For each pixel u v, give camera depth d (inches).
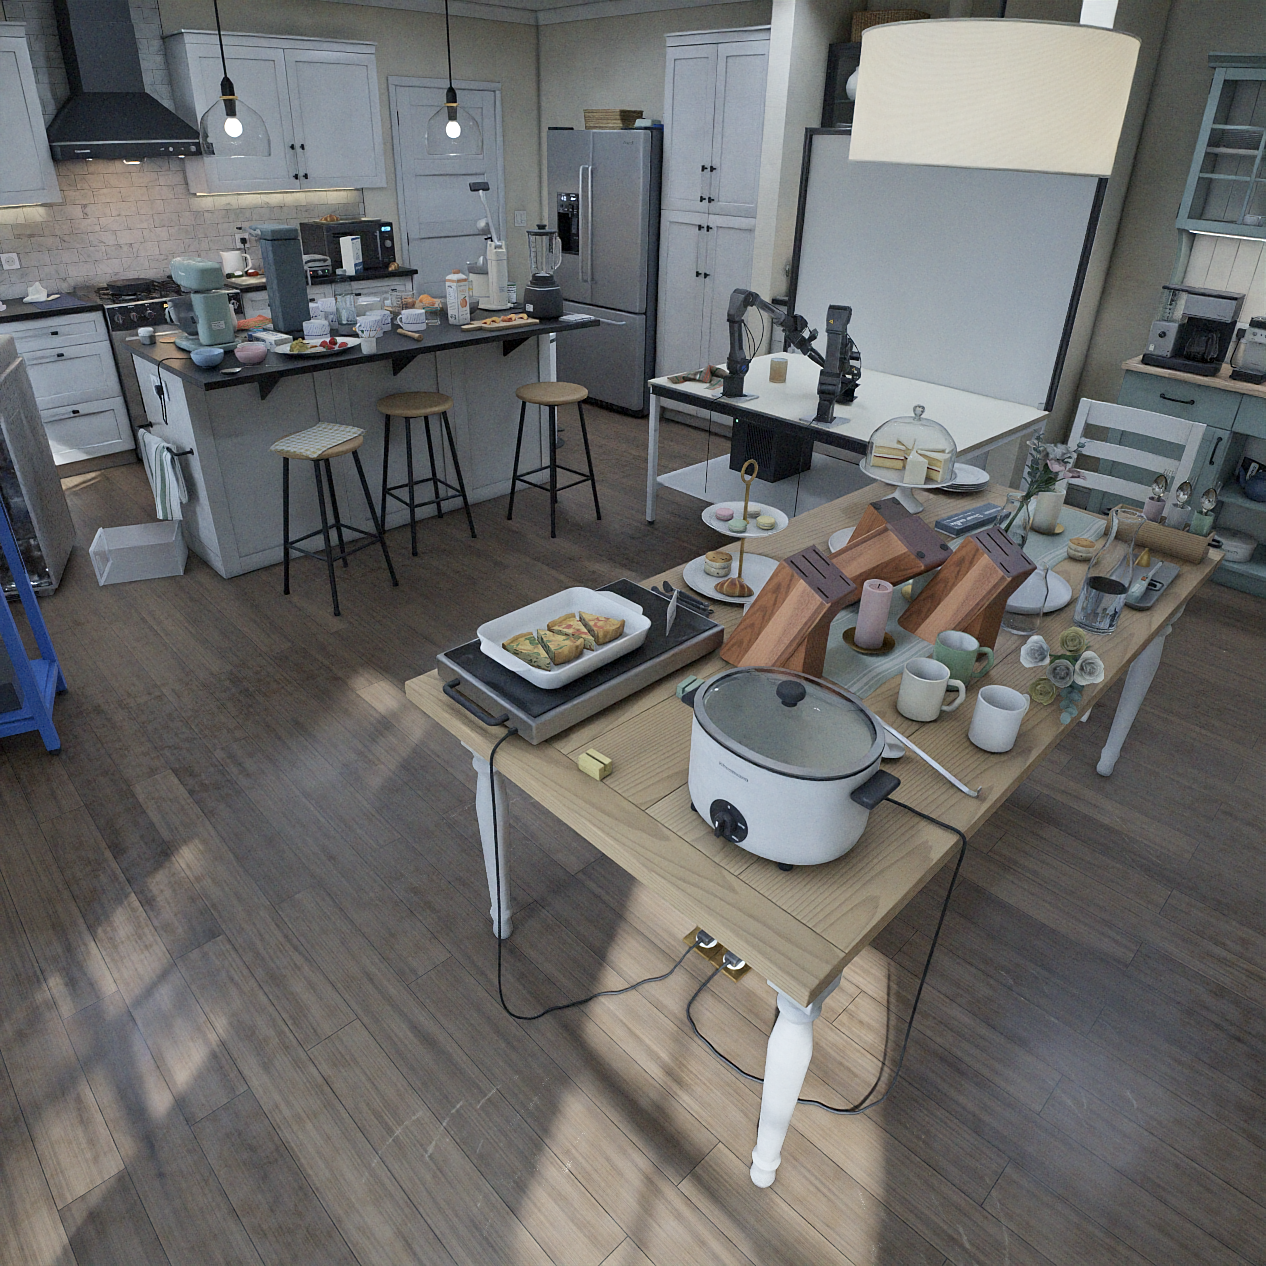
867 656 69.06
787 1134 63.89
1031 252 137.20
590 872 87.32
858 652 69.57
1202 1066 68.63
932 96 51.16
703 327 207.84
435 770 100.79
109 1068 66.47
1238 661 126.79
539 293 157.40
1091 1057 69.57
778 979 42.86
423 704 63.07
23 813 91.84
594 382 234.38
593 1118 64.74
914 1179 60.91
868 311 162.16
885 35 52.55
